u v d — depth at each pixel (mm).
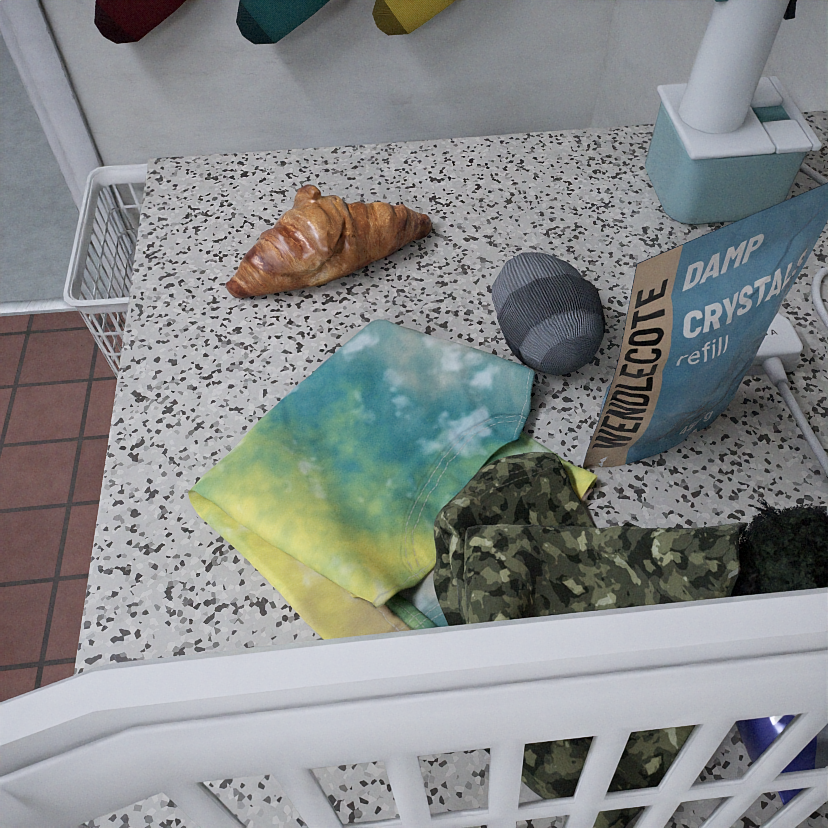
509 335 521
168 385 540
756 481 494
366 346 536
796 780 265
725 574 363
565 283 510
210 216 642
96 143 1448
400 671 202
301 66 1375
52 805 203
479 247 620
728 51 546
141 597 450
